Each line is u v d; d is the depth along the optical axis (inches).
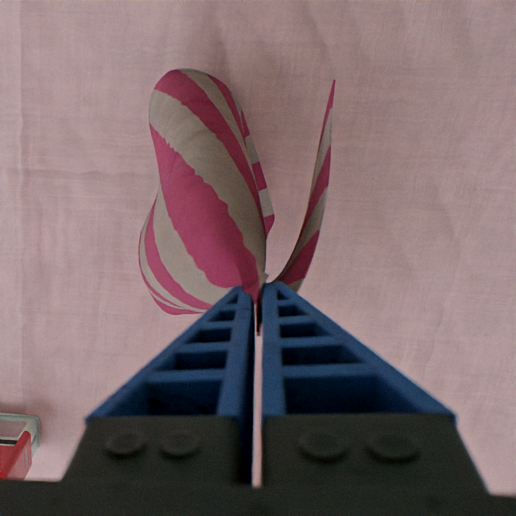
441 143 14.66
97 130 15.72
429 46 13.88
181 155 8.91
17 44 15.03
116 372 18.55
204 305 7.25
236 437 2.24
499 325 16.24
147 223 13.73
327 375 2.58
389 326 16.70
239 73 14.69
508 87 13.94
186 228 6.77
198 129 9.57
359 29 13.95
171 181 8.82
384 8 13.71
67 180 16.36
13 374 18.98
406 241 15.71
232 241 5.19
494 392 17.03
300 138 15.08
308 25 14.07
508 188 14.84
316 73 14.44
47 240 17.13
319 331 3.30
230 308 3.98
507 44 13.62
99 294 17.59
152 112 13.13
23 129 15.86
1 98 15.70
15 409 19.62
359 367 2.59
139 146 15.73
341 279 16.37
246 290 4.33
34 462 20.43
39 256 17.32
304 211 15.78
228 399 2.47
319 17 13.97
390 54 14.06
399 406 2.30
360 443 1.99
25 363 18.70
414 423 2.02
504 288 15.83
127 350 18.19
